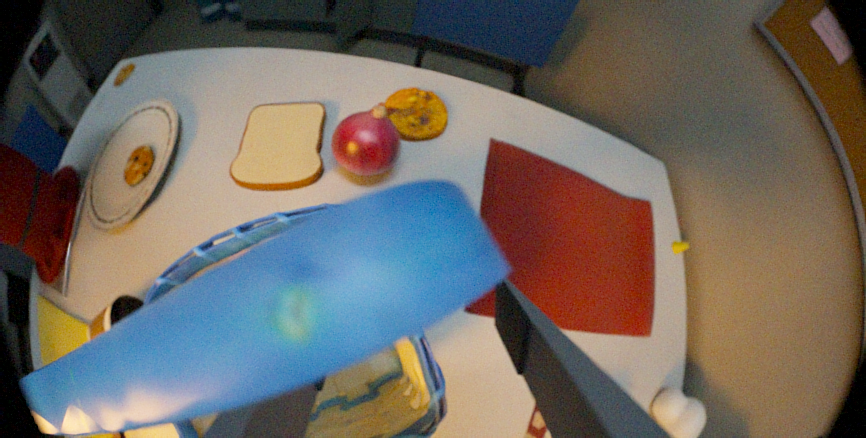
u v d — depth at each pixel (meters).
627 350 0.290
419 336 0.131
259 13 1.118
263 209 0.250
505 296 0.094
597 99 0.751
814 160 0.111
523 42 0.606
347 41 1.347
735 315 0.251
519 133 0.363
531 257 0.295
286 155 0.262
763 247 0.221
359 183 0.285
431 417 0.118
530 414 0.238
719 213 0.327
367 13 1.164
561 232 0.316
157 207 0.214
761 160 0.231
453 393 0.233
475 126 0.348
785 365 0.112
